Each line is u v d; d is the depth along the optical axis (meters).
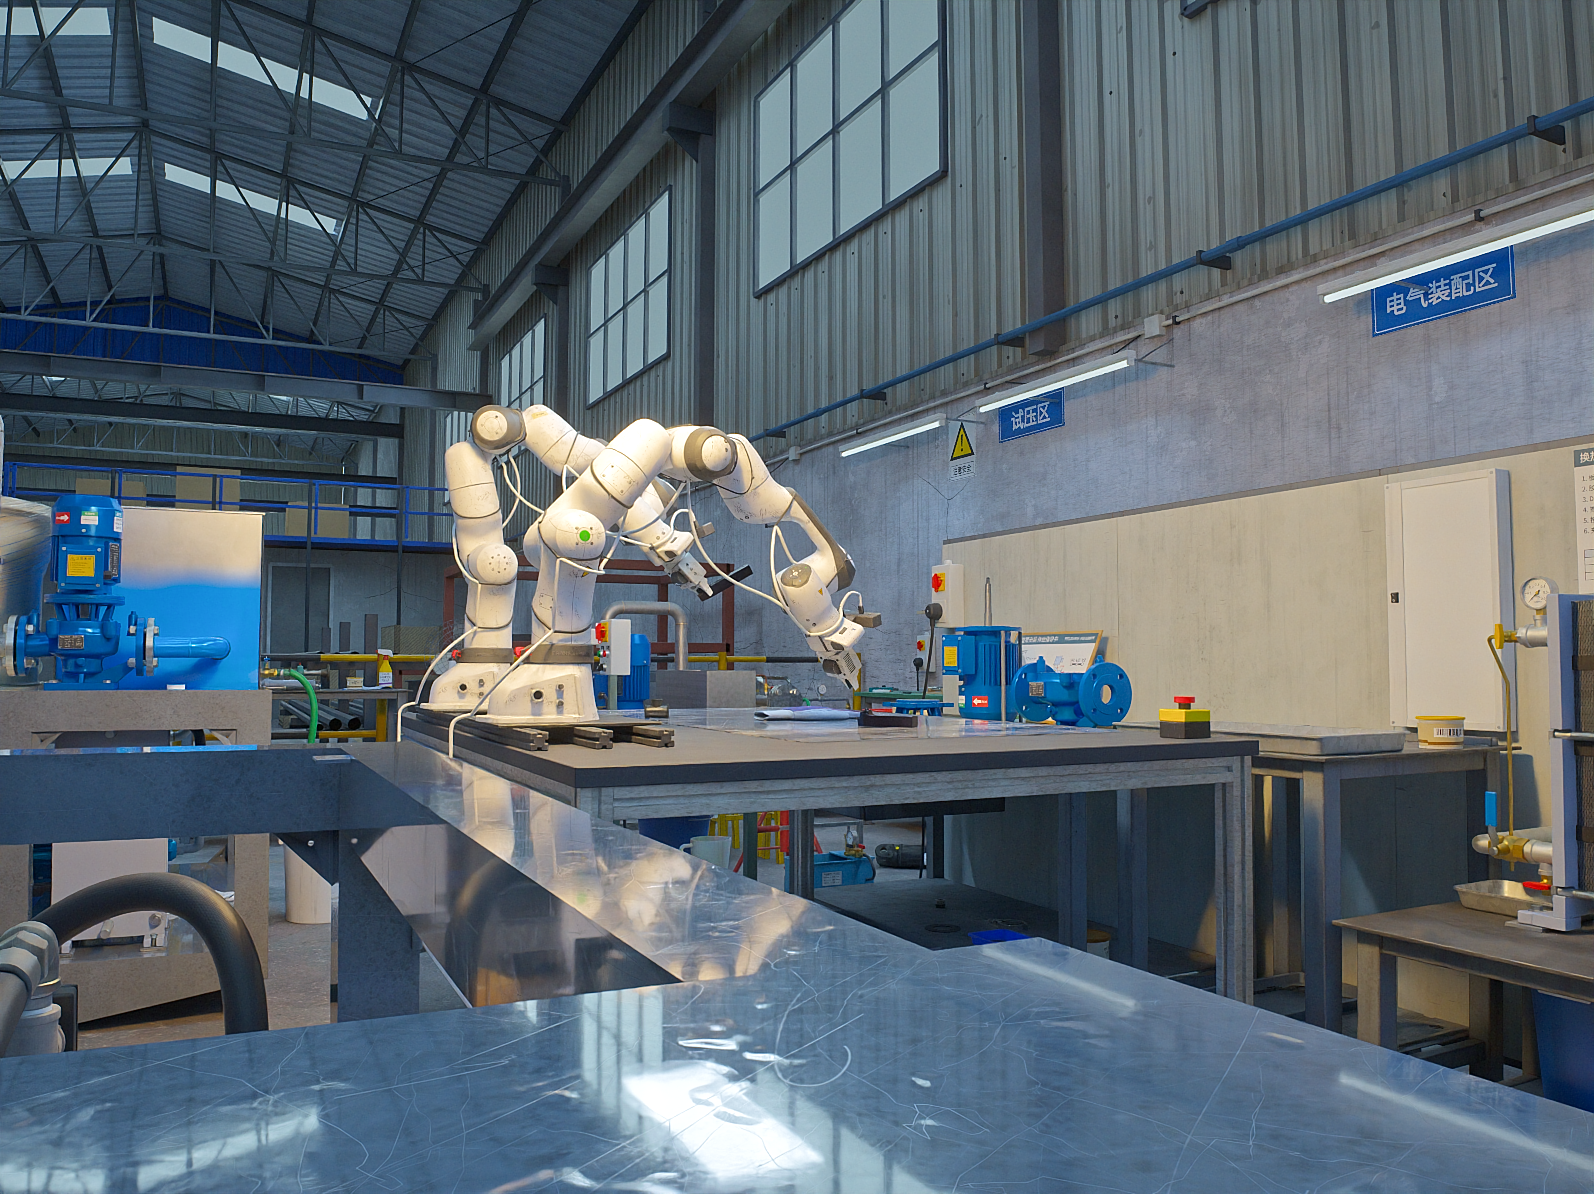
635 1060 0.236
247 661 3.625
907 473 8.070
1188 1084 0.222
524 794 0.857
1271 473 5.276
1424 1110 0.206
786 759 1.772
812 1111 0.209
